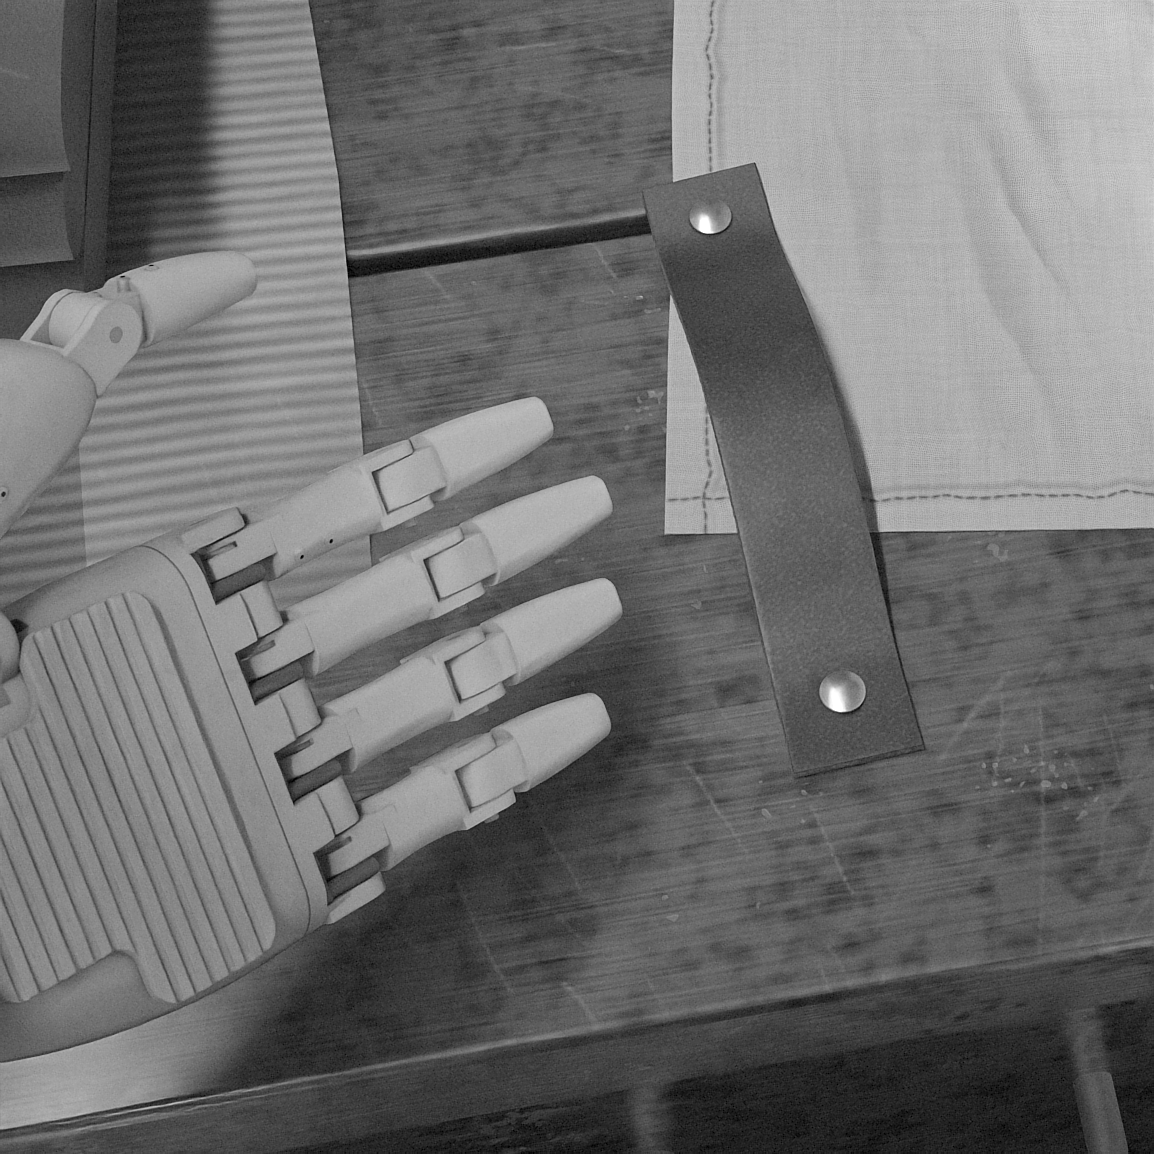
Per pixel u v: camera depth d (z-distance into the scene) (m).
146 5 0.831
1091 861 0.709
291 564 0.644
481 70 0.827
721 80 0.825
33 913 0.577
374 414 0.770
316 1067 0.682
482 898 0.703
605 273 0.793
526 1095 0.704
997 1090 0.835
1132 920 0.702
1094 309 0.788
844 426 0.743
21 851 0.577
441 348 0.781
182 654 0.613
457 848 0.709
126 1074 0.680
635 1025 0.689
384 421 0.769
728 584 0.746
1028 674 0.734
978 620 0.742
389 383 0.775
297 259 0.792
